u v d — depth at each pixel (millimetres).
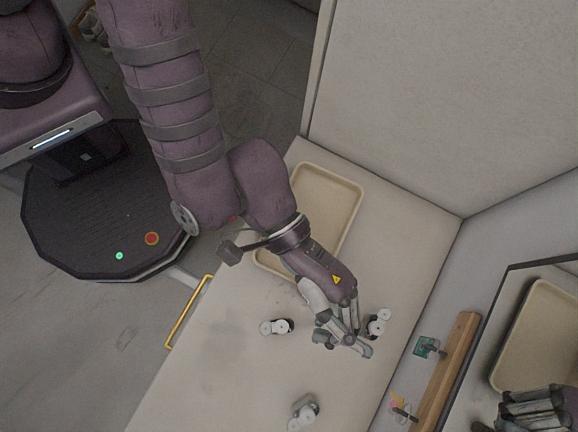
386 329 707
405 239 743
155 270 1502
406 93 510
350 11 433
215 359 685
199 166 386
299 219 489
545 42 354
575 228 424
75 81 674
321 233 737
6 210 1625
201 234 1637
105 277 1340
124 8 294
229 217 444
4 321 1534
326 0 439
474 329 501
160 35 310
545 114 429
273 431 664
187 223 440
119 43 316
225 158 407
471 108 476
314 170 752
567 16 325
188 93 342
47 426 1463
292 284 717
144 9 294
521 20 347
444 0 366
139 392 1500
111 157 1405
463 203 702
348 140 701
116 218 1380
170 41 314
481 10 357
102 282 1485
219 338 692
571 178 482
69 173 1359
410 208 756
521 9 338
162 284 1588
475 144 535
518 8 339
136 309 1564
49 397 1484
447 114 507
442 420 476
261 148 467
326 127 697
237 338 693
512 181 569
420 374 596
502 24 359
